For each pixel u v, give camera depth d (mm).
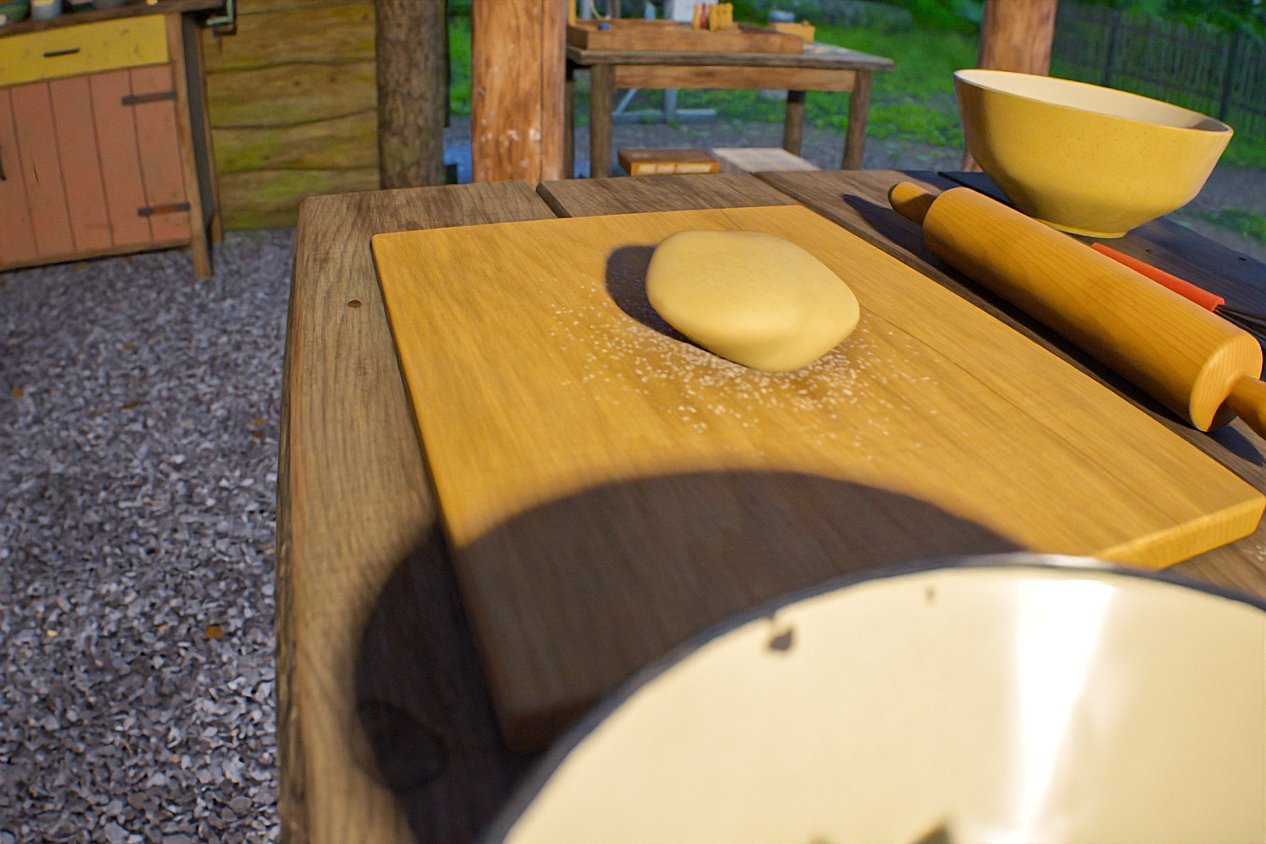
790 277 390
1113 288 440
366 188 3140
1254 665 163
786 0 10677
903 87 7319
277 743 275
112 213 2466
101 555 1445
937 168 4396
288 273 2729
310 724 240
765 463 329
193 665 1241
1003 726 180
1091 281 454
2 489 1604
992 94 657
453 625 276
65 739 1074
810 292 391
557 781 132
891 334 441
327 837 205
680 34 2133
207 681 1207
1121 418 368
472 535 285
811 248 561
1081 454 339
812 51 2302
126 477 1684
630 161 2416
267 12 2762
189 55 2507
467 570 270
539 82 1757
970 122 708
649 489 312
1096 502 308
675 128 4960
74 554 1435
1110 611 176
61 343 2246
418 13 2699
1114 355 436
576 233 571
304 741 237
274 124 2931
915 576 178
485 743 234
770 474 322
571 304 462
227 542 1504
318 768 225
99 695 1153
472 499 303
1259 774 158
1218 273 649
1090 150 617
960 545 285
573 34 2195
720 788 158
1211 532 302
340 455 364
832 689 172
